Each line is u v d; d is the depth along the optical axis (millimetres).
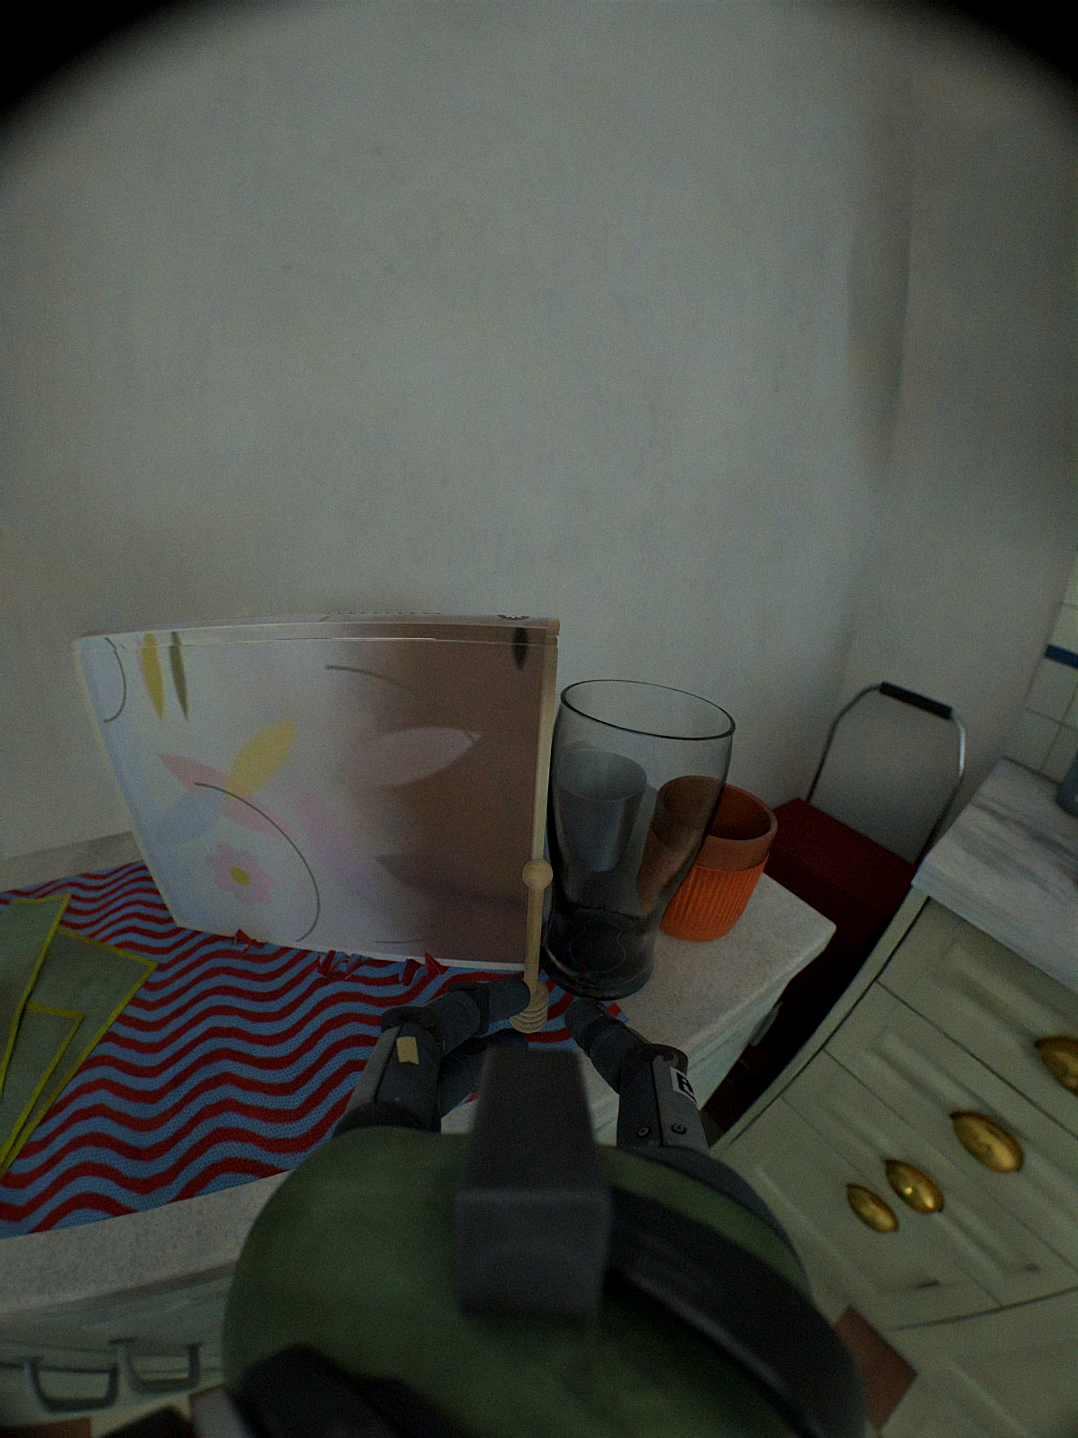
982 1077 309
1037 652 555
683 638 592
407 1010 124
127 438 203
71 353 150
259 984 219
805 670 807
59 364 149
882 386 579
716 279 356
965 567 629
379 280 234
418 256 235
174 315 176
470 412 329
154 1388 98
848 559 737
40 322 126
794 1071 531
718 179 282
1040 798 482
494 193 225
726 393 443
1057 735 546
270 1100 163
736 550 572
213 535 272
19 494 173
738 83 207
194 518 258
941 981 359
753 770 852
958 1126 316
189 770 187
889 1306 367
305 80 109
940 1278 311
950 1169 327
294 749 185
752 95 220
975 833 379
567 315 317
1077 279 270
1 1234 68
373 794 197
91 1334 90
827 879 687
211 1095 157
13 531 181
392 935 241
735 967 268
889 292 480
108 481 209
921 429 607
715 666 654
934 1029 359
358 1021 212
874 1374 360
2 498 166
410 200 204
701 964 270
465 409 326
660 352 379
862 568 779
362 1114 70
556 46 146
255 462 264
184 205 134
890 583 768
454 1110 178
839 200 347
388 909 231
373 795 197
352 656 167
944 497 620
